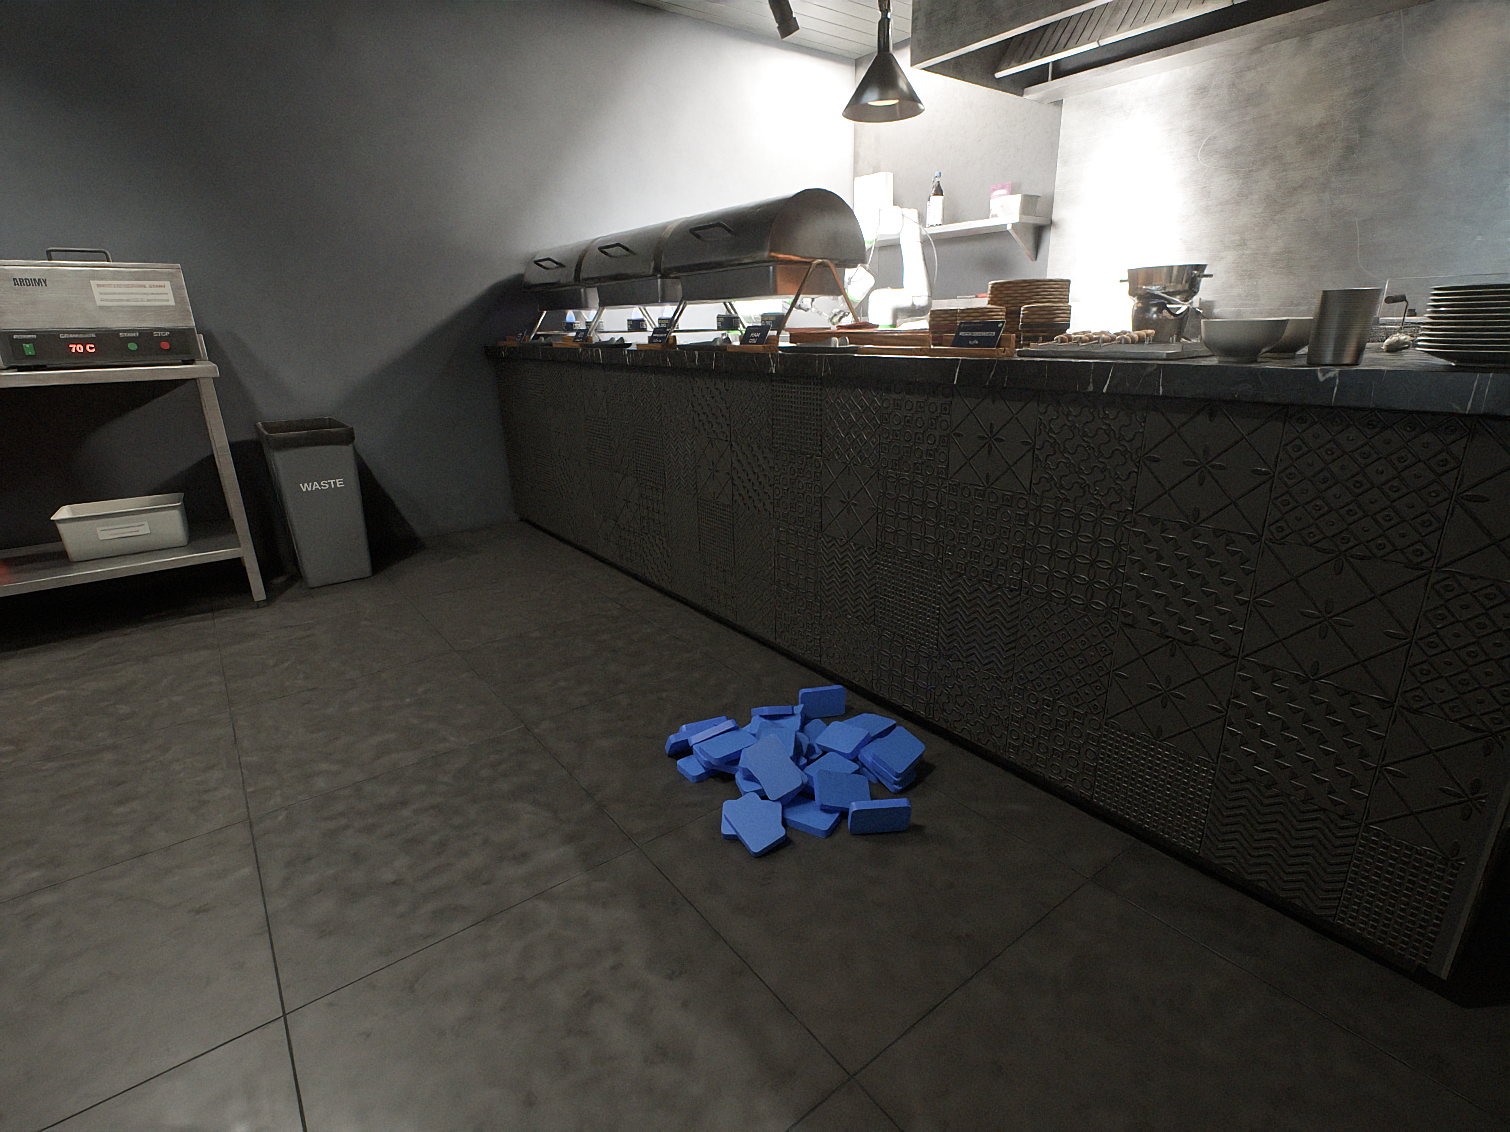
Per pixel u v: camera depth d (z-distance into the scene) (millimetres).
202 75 2790
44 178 2606
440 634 2500
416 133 3250
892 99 1868
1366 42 2713
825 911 1288
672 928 1259
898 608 1779
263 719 1974
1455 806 1010
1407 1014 1076
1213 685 1232
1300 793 1160
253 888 1372
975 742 1674
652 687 2100
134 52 2667
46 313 2295
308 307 3161
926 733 1835
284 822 1556
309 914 1308
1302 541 1088
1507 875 1335
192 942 1253
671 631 2482
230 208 2930
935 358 1505
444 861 1431
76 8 2557
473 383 3642
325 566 2985
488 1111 971
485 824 1535
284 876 1401
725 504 2285
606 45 3646
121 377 2365
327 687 2144
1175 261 3367
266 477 3214
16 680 2233
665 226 2692
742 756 1621
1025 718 1550
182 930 1279
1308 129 2896
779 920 1271
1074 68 3544
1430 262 2700
